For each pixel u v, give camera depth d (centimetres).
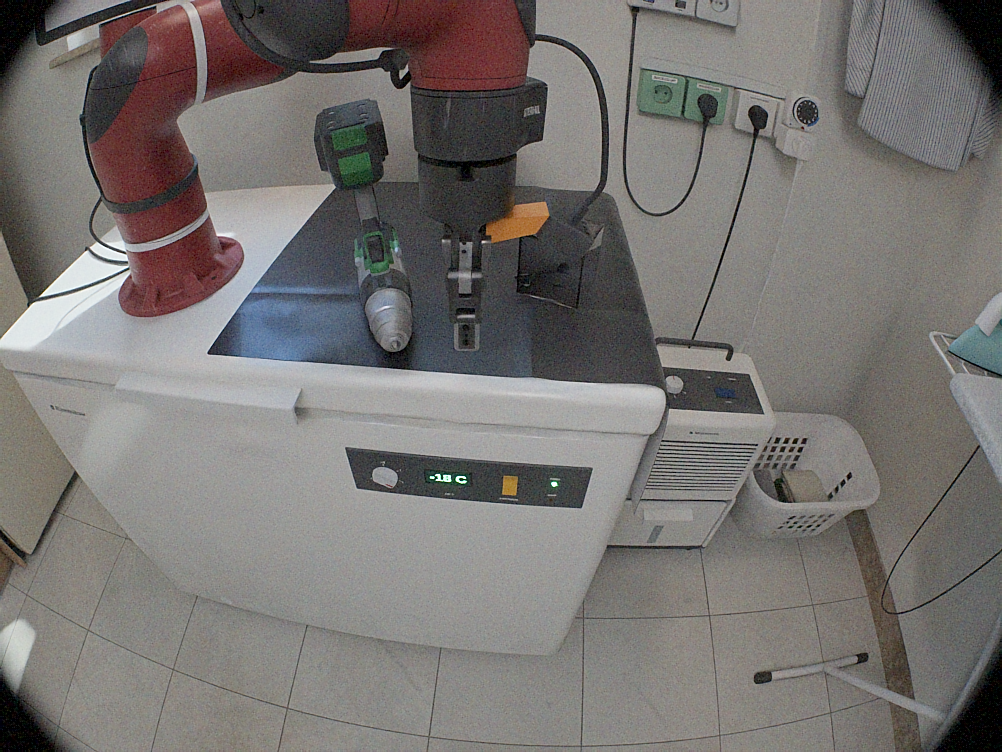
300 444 57.8
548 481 57.9
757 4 70.4
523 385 49.7
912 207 91.8
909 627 88.7
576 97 90.0
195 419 57.0
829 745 80.0
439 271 64.5
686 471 102.0
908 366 108.9
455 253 38.0
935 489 91.9
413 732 91.0
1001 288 70.7
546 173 101.7
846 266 106.5
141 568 112.4
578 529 65.1
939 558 84.7
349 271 64.3
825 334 121.0
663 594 117.8
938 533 87.4
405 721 92.9
